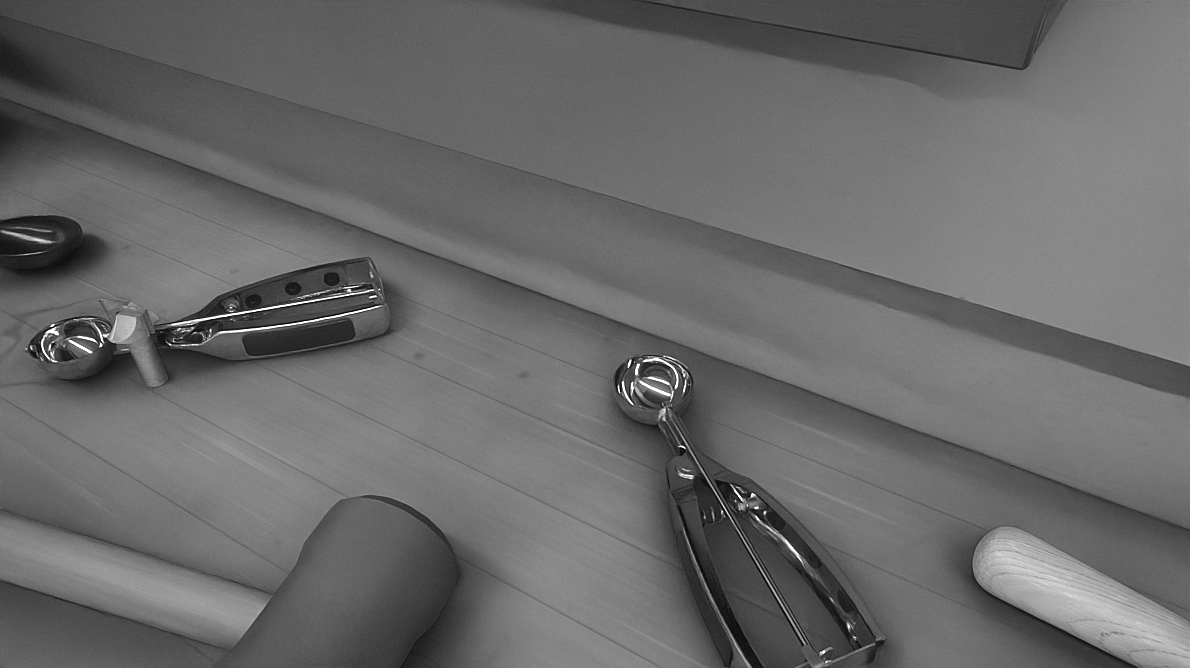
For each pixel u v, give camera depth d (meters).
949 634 0.377
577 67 0.437
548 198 0.528
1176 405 0.391
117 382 0.514
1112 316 0.363
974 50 0.208
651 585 0.399
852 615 0.375
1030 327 0.407
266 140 0.651
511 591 0.398
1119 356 0.392
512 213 0.552
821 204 0.406
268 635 0.315
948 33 0.209
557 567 0.407
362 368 0.520
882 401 0.477
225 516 0.435
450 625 0.385
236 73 0.590
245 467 0.460
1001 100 0.339
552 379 0.510
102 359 0.506
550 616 0.387
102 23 0.643
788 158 0.402
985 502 0.433
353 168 0.613
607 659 0.371
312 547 0.350
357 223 0.647
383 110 0.532
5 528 0.386
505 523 0.428
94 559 0.369
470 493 0.443
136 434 0.481
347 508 0.358
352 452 0.467
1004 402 0.437
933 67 0.346
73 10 0.654
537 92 0.460
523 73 0.458
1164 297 0.347
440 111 0.506
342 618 0.323
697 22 0.389
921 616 0.384
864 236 0.403
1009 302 0.383
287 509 0.437
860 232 0.403
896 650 0.372
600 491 0.443
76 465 0.463
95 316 0.524
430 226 0.603
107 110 0.751
